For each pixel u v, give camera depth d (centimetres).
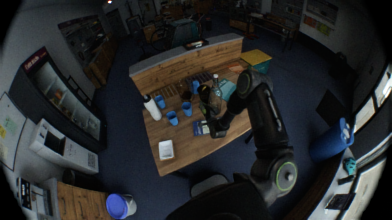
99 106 222.3
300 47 295.1
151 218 89.9
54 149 69.8
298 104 155.9
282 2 280.4
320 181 62.4
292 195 80.0
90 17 271.1
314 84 177.4
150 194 109.6
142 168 131.5
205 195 15.3
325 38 199.2
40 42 63.0
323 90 162.5
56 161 69.2
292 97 167.2
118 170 130.2
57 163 71.4
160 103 87.2
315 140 102.3
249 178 18.0
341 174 39.4
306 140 116.4
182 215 13.3
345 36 110.5
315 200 45.6
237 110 39.5
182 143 72.7
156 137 77.5
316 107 143.3
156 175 124.8
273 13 350.0
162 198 106.3
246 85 29.7
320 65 220.2
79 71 199.3
